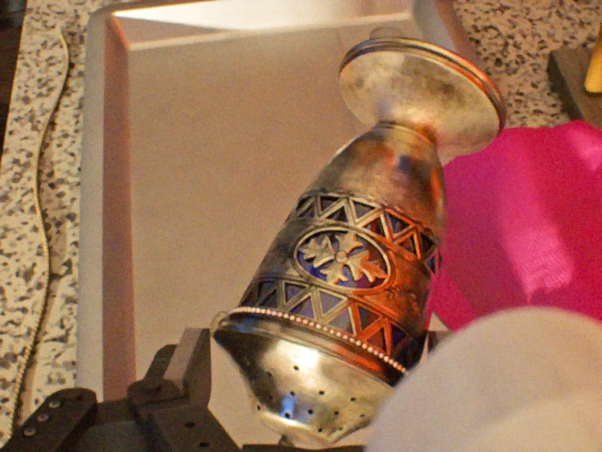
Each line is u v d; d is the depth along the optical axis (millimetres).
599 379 52
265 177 549
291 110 593
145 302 481
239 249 508
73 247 510
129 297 482
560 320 62
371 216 232
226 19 644
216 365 453
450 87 256
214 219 524
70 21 668
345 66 271
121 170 546
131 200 534
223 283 491
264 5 645
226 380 447
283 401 219
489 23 668
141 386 195
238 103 598
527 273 464
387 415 63
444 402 56
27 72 624
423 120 263
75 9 679
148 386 194
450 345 63
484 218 497
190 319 473
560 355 55
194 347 223
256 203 533
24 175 551
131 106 595
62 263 501
